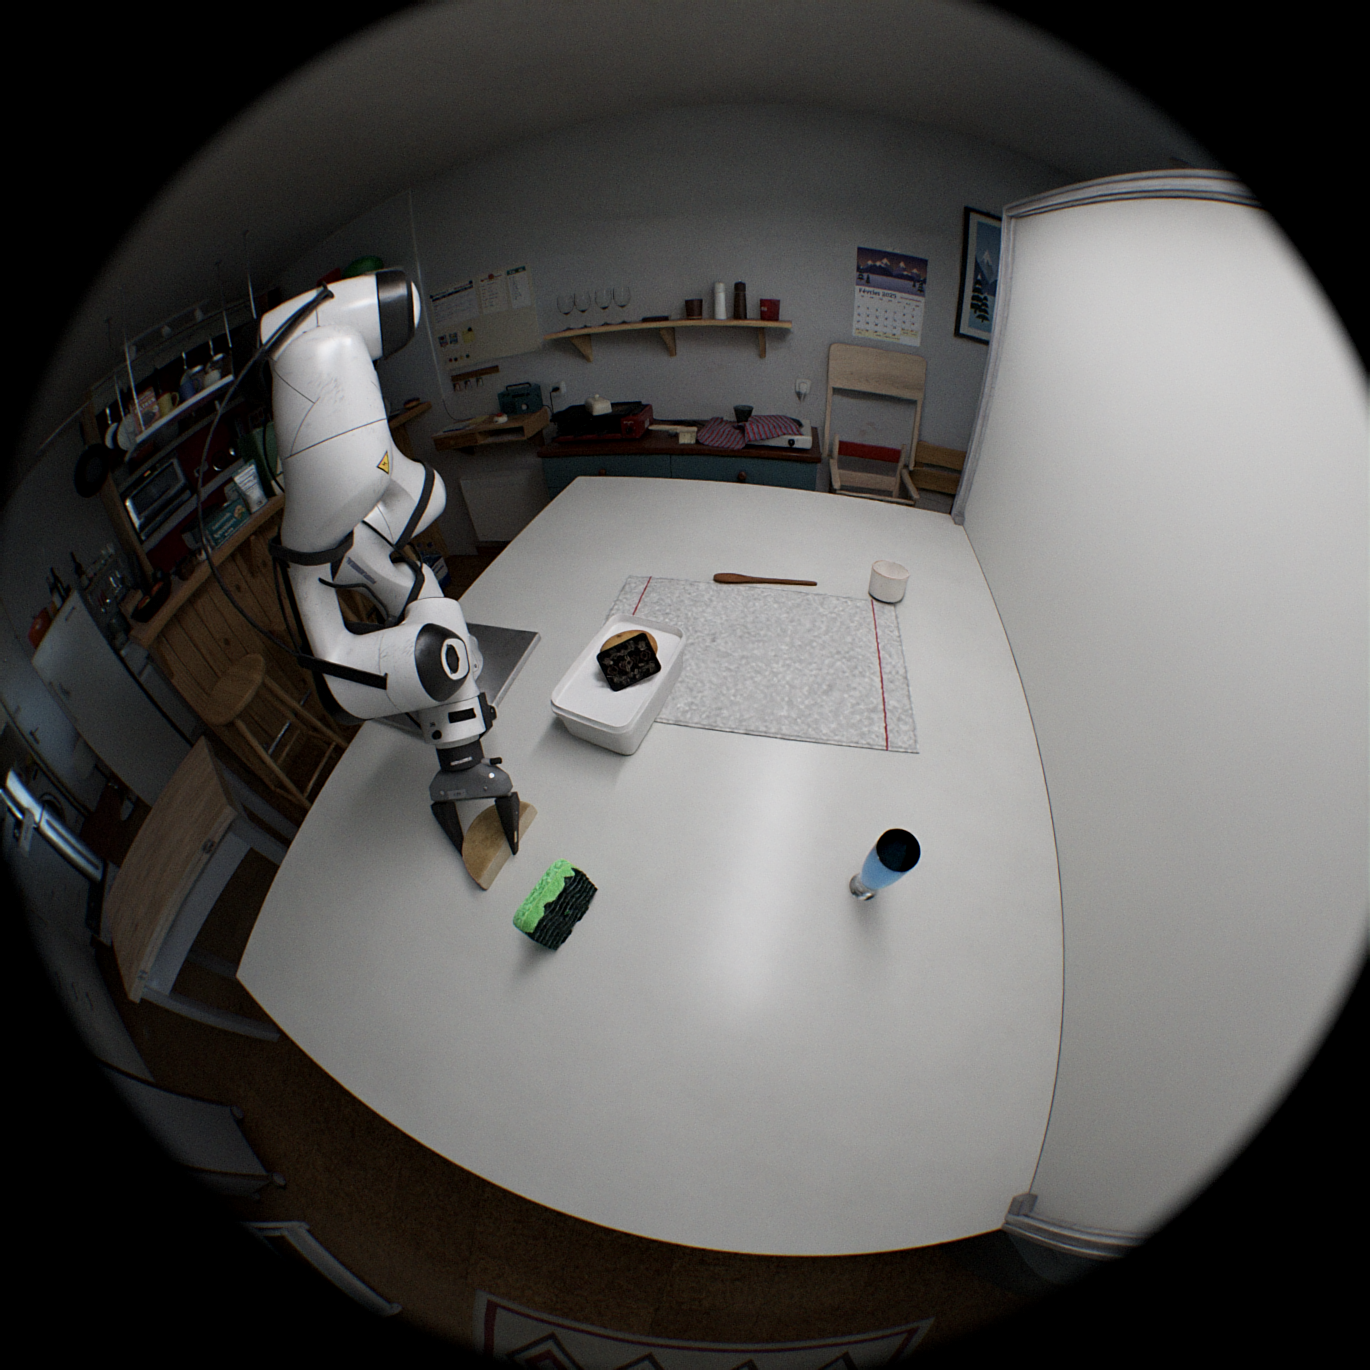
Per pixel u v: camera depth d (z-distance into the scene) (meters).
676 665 0.745
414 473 0.530
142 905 0.402
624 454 1.738
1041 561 0.700
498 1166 0.259
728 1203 0.245
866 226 1.136
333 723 1.633
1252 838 0.162
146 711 1.205
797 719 0.713
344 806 0.600
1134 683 0.410
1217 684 0.254
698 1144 0.307
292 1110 0.533
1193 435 0.256
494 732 0.713
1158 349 0.269
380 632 0.412
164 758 1.333
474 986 0.433
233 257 0.553
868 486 1.893
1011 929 0.452
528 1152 0.282
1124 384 0.372
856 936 0.481
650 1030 0.412
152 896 0.440
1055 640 0.636
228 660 1.235
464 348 1.744
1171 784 0.308
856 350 1.526
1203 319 0.158
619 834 0.592
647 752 0.684
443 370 1.836
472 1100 0.322
